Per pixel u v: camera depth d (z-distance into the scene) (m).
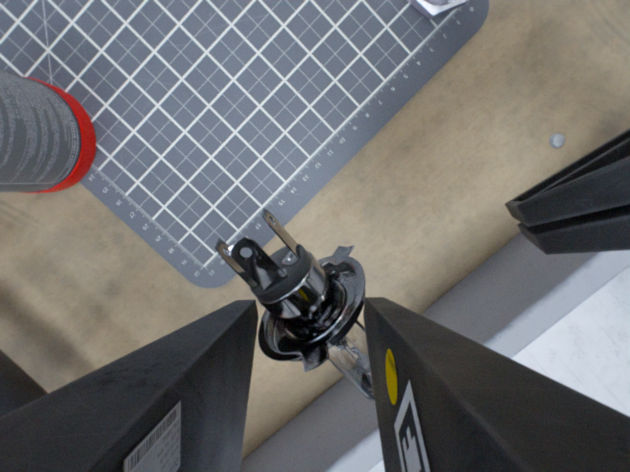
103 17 0.245
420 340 0.070
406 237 0.275
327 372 0.289
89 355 0.282
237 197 0.265
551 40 0.258
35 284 0.272
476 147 0.267
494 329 0.209
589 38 0.258
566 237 0.085
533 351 0.387
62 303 0.275
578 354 0.389
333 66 0.253
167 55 0.249
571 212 0.081
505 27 0.256
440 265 0.279
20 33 0.245
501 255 0.268
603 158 0.082
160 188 0.262
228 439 0.081
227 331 0.082
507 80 0.261
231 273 0.273
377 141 0.264
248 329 0.108
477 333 0.217
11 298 0.273
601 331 0.386
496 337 0.204
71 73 0.249
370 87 0.256
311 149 0.261
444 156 0.267
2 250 0.268
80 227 0.267
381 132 0.264
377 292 0.281
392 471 0.083
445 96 0.261
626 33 0.259
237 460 0.090
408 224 0.274
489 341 0.205
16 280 0.272
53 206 0.265
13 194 0.262
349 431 0.228
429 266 0.279
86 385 0.051
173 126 0.256
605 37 0.259
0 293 0.273
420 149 0.266
